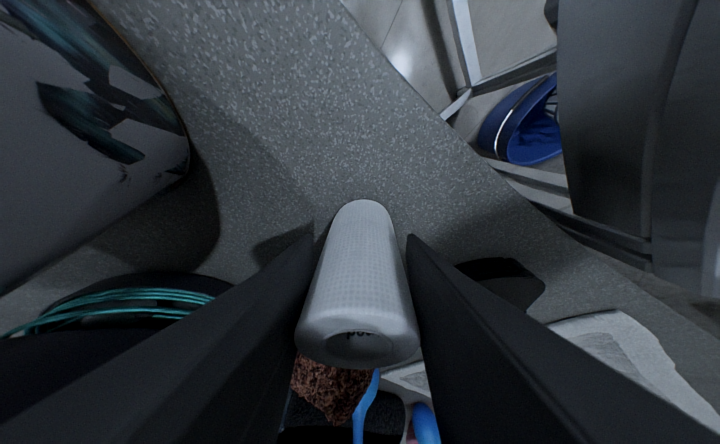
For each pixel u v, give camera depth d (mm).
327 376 110
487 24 685
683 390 219
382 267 58
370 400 187
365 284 50
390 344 53
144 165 71
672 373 200
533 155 740
